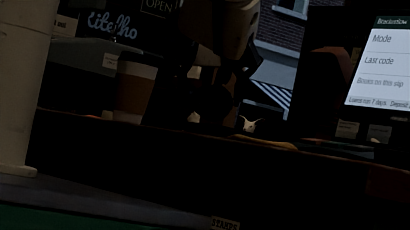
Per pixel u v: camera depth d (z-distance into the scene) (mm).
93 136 1605
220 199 1343
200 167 1426
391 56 1722
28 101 1131
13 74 1113
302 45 4517
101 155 2128
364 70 1759
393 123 1663
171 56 1755
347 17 4318
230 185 1332
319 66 1957
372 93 1722
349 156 1249
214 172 1399
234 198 1321
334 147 1608
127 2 4060
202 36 1410
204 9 1372
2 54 1108
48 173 2063
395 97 1676
